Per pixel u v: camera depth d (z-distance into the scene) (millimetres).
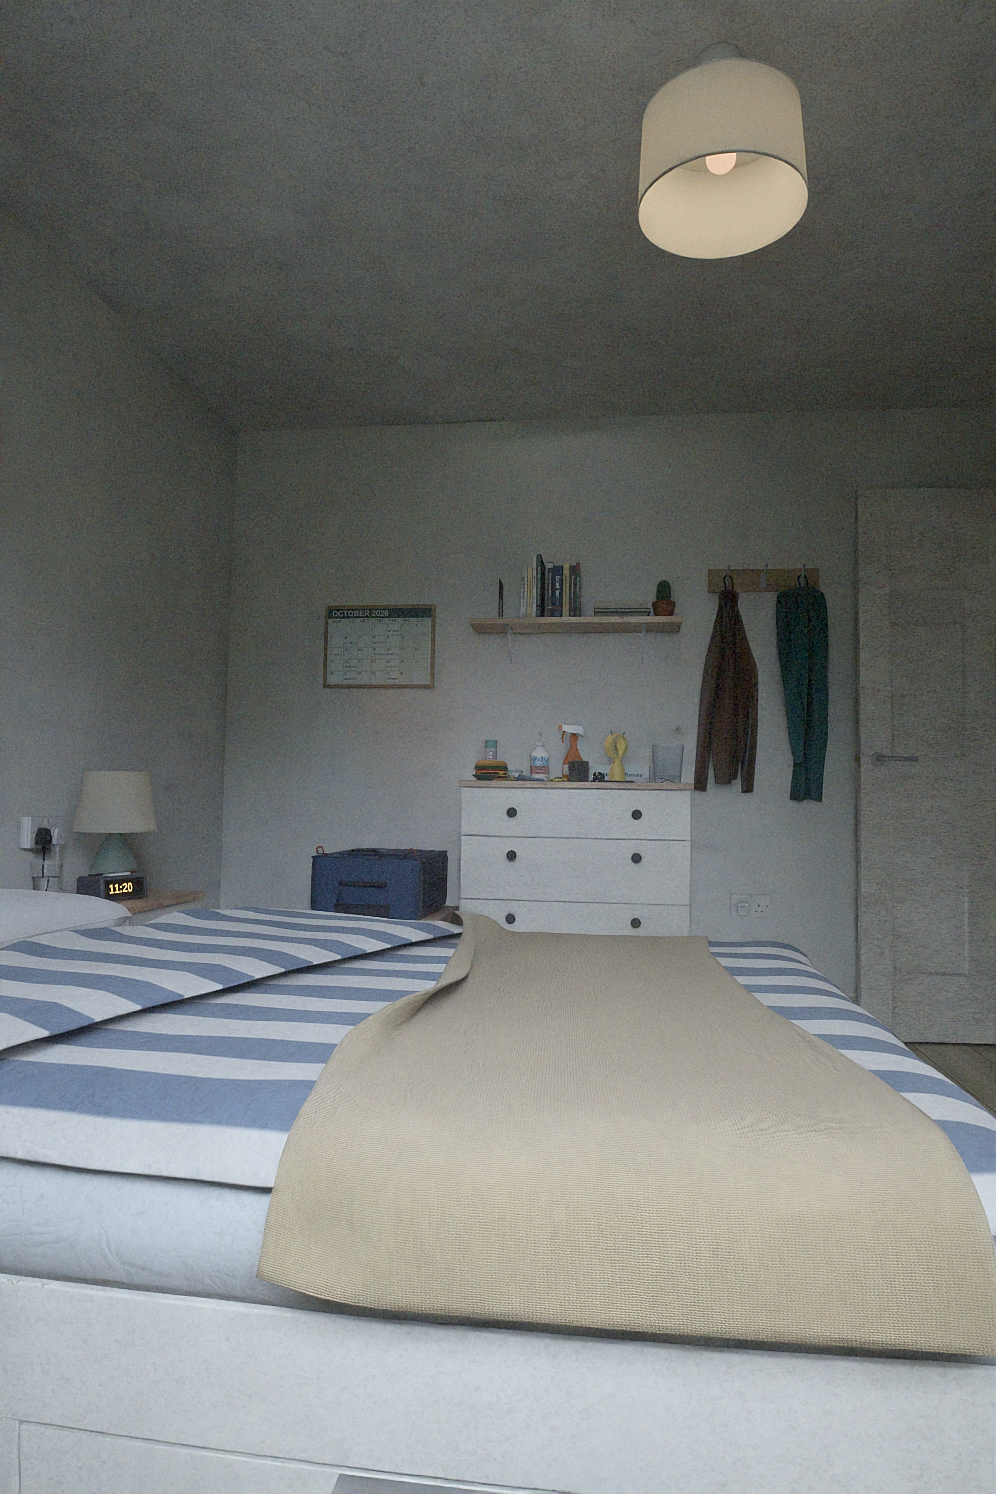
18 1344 836
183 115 2008
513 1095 870
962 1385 726
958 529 3225
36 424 2486
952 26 1719
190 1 1701
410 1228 739
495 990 1367
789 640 3407
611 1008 1258
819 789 3371
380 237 2467
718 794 3476
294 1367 800
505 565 3640
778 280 2633
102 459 2817
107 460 2846
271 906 3681
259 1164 805
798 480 3508
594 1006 1269
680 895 3025
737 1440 747
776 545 3504
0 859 2364
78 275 2652
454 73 1884
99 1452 819
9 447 2375
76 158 2146
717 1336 698
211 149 2120
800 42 1777
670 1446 753
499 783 3116
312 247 2515
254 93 1943
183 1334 815
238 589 3784
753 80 1657
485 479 3673
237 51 1826
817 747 3381
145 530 3088
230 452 3760
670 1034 1119
